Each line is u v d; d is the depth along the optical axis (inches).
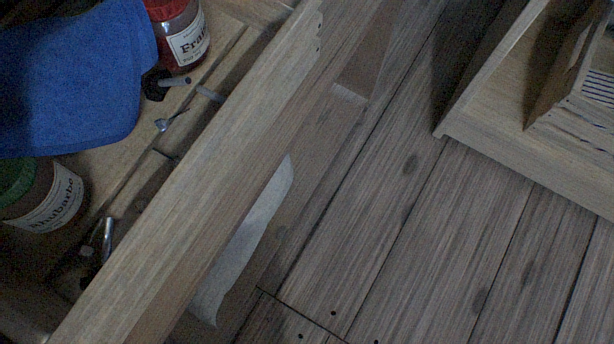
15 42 12.96
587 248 36.20
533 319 34.02
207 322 27.63
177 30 15.19
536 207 37.20
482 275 35.04
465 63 41.94
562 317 34.28
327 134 33.65
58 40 12.87
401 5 24.19
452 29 43.25
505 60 35.60
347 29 19.02
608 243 36.29
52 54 12.71
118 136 14.58
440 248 35.68
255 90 13.57
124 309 13.56
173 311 14.81
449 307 34.10
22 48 12.84
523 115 33.90
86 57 13.02
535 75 35.20
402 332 33.35
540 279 35.12
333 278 34.59
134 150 16.25
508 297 34.55
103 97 13.55
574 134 30.41
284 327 33.21
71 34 12.98
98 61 13.26
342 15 19.27
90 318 11.12
